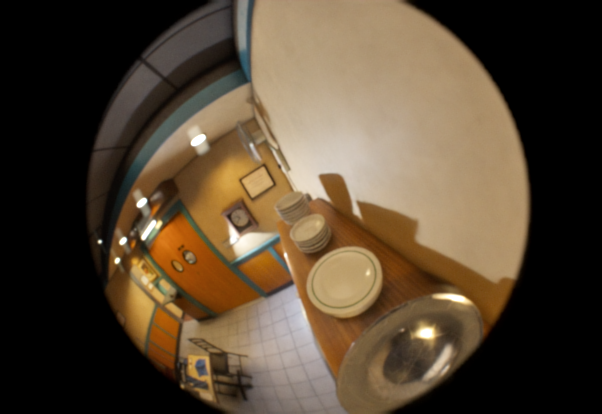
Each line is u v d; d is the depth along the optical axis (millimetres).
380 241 344
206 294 1757
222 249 1614
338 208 554
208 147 1232
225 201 1475
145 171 502
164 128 452
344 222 491
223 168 1366
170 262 1390
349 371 78
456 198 99
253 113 1170
